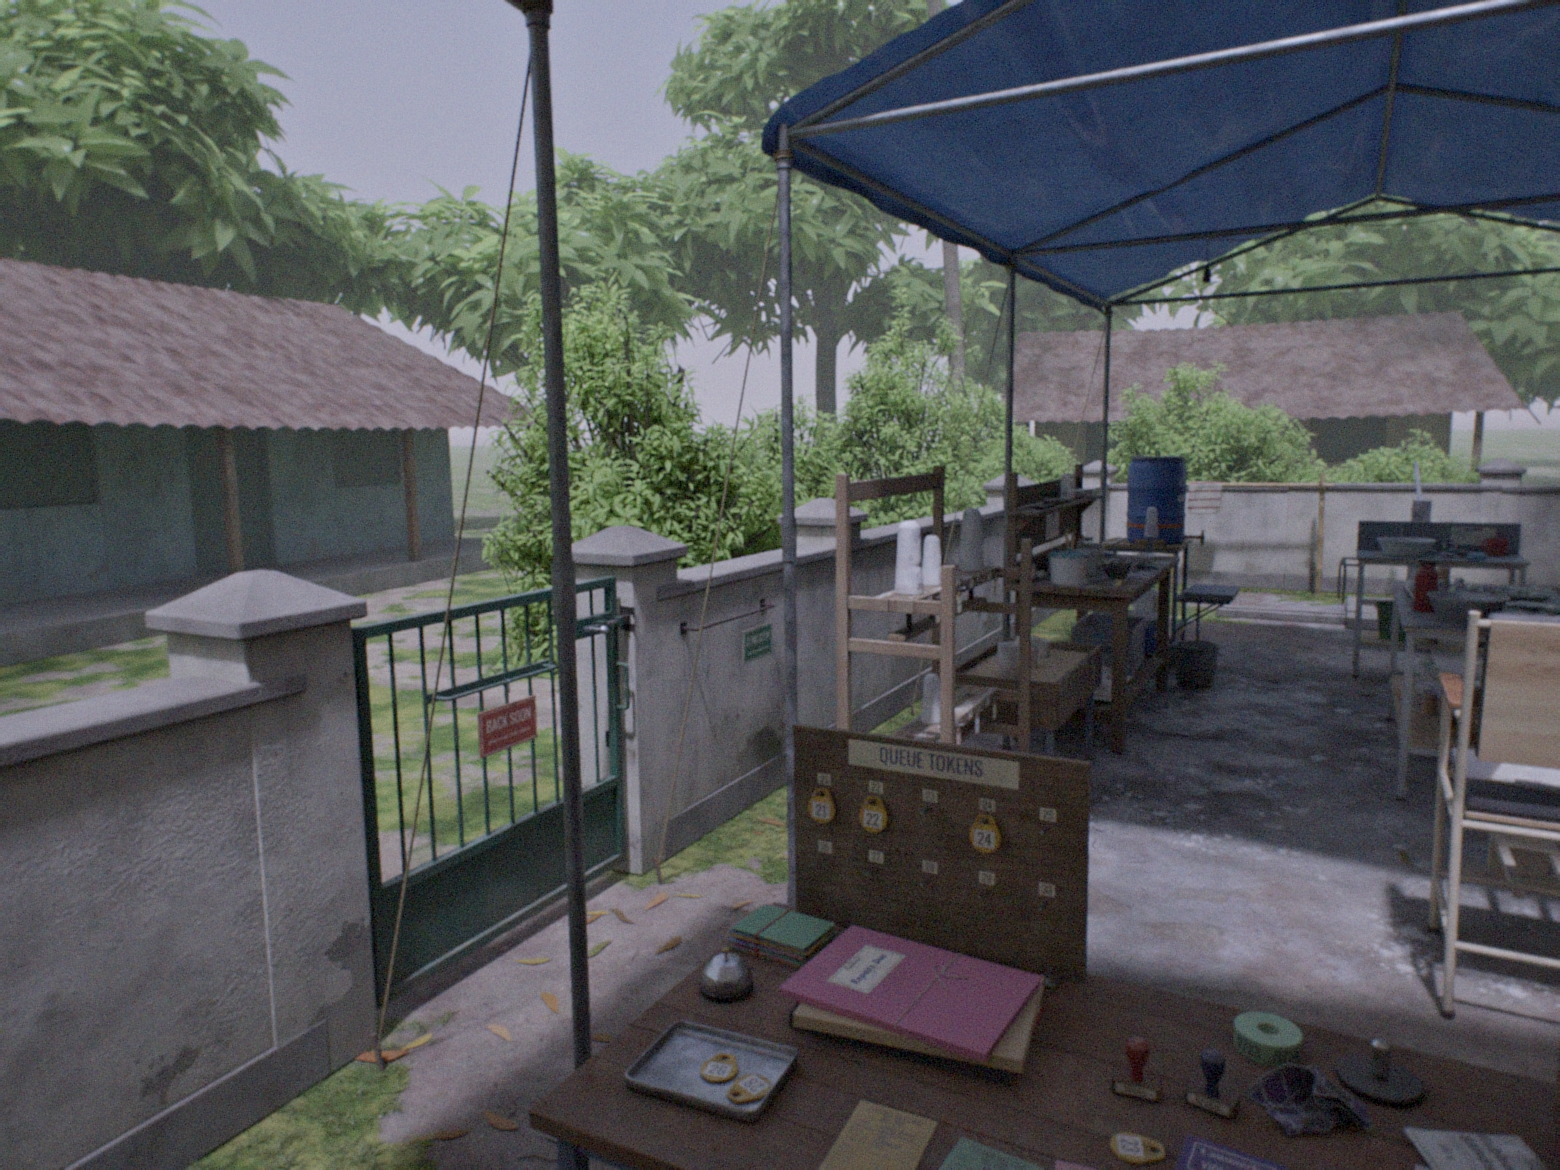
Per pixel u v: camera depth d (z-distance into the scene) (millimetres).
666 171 22354
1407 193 6680
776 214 18987
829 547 5207
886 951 1656
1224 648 7852
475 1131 2490
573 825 2363
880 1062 1460
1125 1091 1377
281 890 2559
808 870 1882
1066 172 4246
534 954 3331
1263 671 7087
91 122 13705
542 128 2167
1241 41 3596
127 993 2253
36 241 14452
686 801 4152
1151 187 5074
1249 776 4946
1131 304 7696
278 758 2532
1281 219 6501
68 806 2128
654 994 3079
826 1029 1487
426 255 17376
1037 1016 1565
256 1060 2526
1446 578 5557
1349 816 4425
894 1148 1282
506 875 3336
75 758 2135
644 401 7290
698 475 7298
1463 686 2807
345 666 2688
